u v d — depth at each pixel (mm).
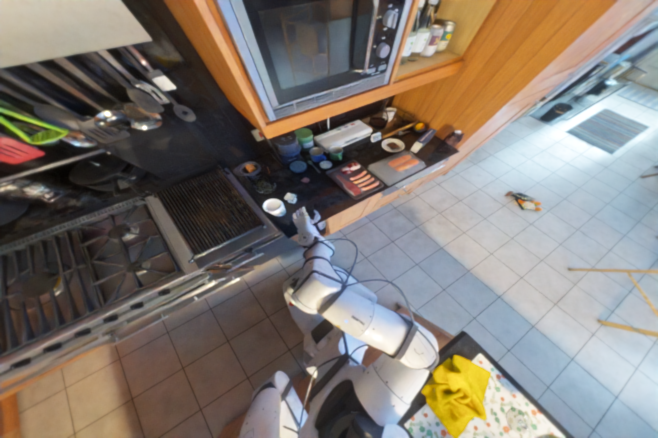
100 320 791
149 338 1438
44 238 895
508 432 649
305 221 852
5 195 765
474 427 653
